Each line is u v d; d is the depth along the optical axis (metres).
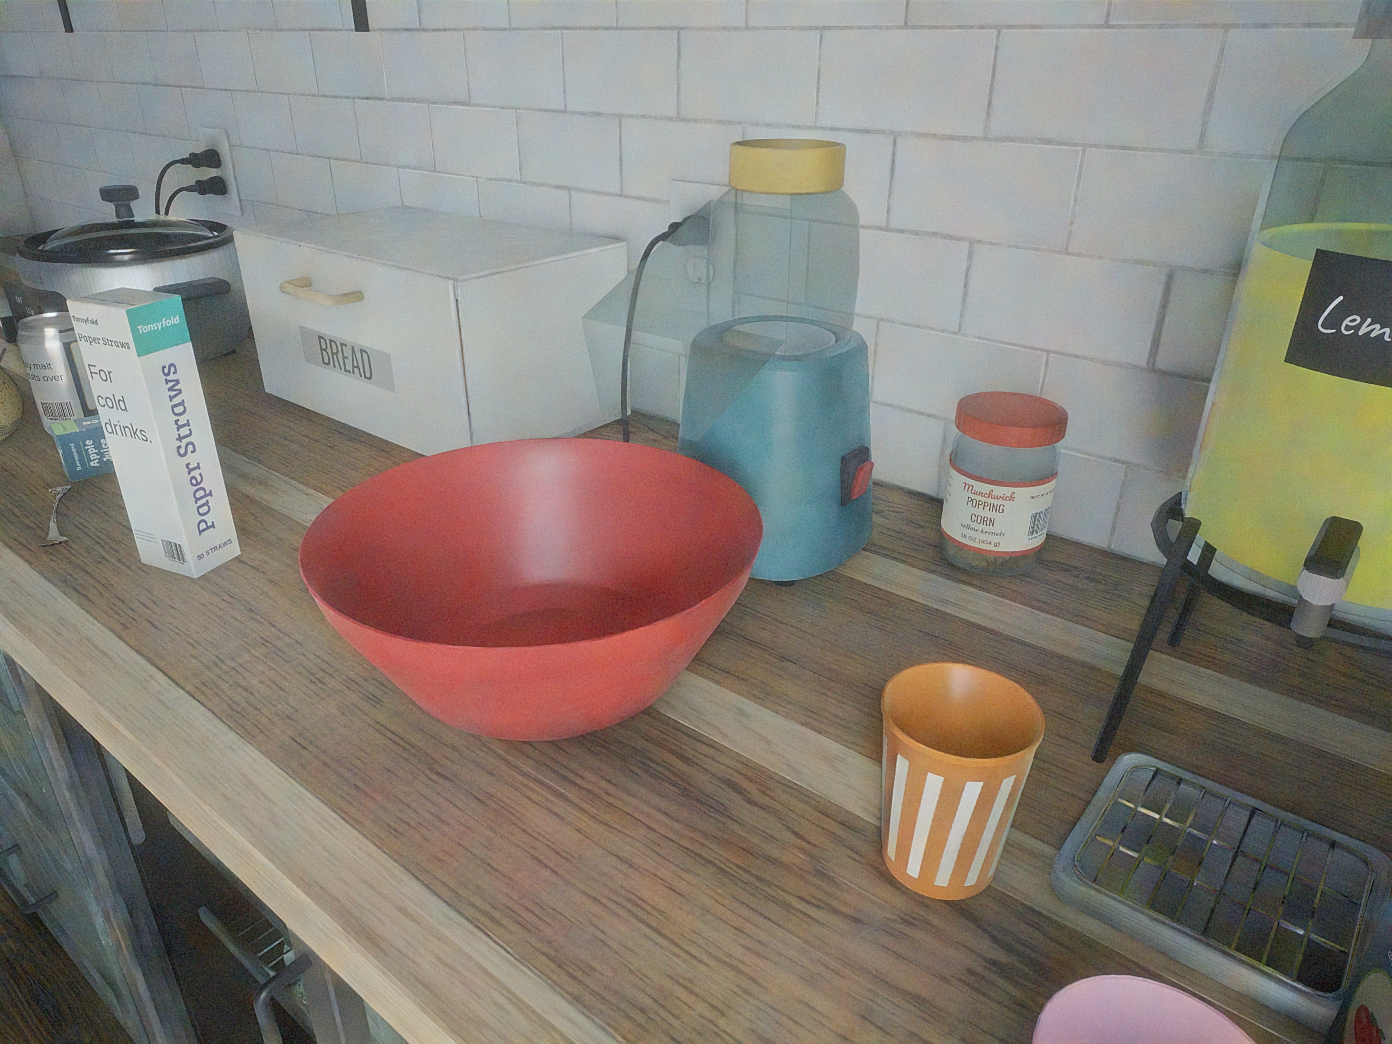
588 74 0.955
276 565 0.761
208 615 0.695
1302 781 0.543
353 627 0.480
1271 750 0.566
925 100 0.752
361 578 0.601
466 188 1.129
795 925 0.454
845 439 0.706
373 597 0.603
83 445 0.897
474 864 0.487
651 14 0.884
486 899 0.467
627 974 0.430
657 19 0.882
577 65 0.960
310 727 0.583
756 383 0.674
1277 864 0.483
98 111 1.666
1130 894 0.466
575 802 0.526
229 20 1.318
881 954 0.439
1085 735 0.578
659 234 0.968
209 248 1.165
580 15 0.936
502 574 0.685
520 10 0.982
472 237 0.991
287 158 1.345
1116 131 0.675
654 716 0.593
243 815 0.517
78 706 0.631
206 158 1.436
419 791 0.534
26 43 1.755
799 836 0.504
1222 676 0.632
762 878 0.479
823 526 0.713
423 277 0.843
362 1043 0.667
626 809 0.522
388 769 0.550
